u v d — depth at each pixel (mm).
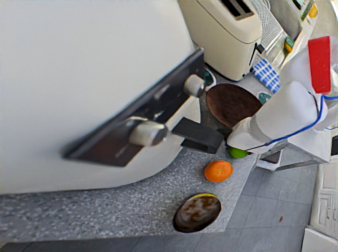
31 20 55
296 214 1494
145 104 103
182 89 144
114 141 93
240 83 419
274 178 1366
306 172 1823
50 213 160
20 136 60
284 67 195
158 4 95
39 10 56
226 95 357
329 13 1376
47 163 75
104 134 84
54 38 60
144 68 95
